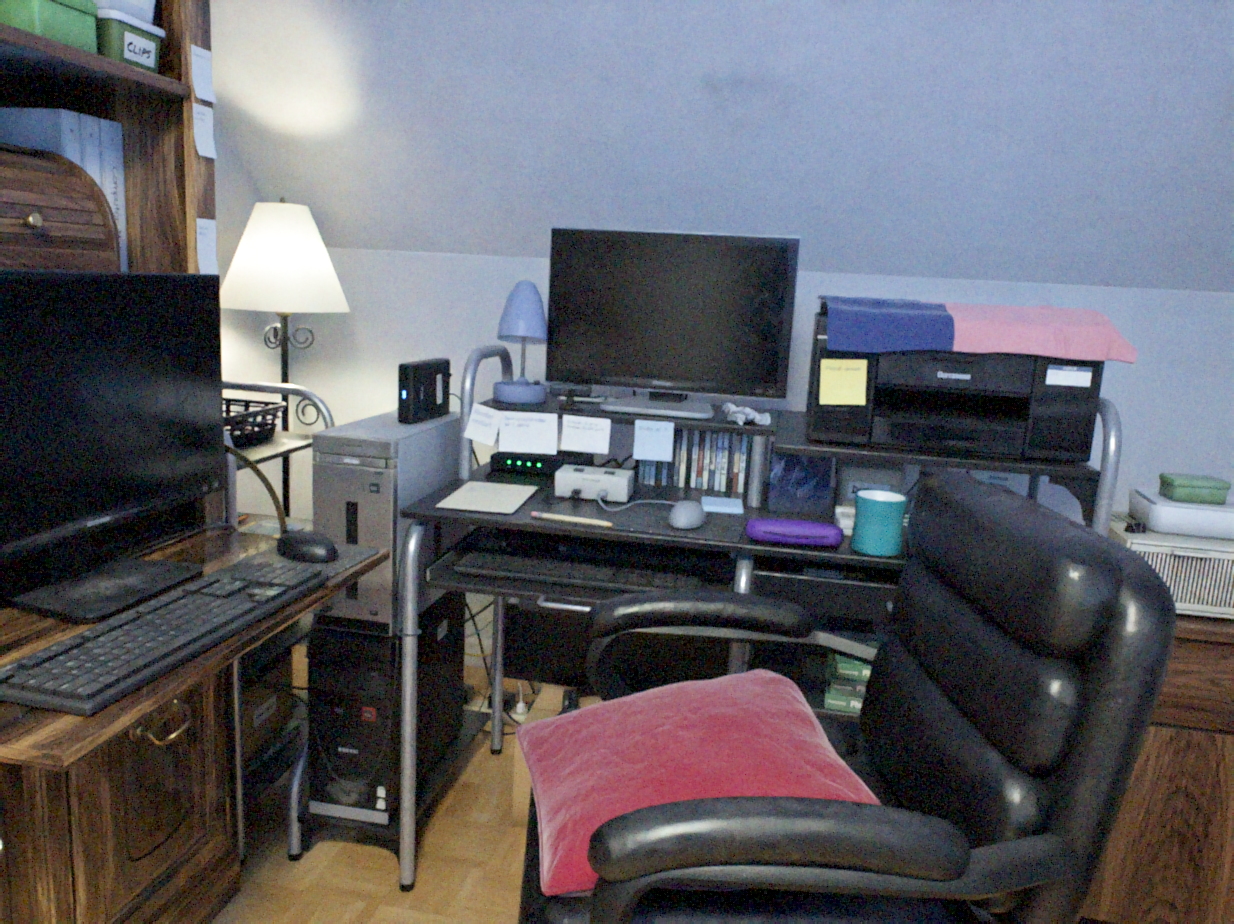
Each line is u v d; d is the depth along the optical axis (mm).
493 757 2314
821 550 1544
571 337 1962
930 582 1194
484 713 2312
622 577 1701
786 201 2264
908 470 2505
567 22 1935
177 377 1380
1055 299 2362
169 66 1499
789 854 816
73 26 1271
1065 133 1970
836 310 1589
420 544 1691
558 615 2237
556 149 2240
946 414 1621
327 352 2766
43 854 1268
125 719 934
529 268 2606
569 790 1059
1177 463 2375
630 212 2383
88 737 887
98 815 1370
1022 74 1868
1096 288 2340
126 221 1561
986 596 1008
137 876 1465
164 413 1359
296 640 1988
